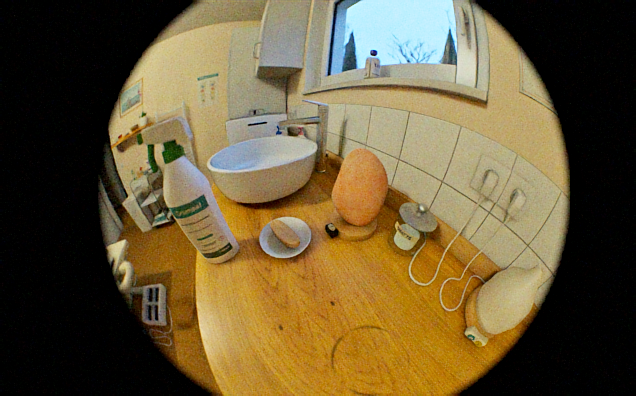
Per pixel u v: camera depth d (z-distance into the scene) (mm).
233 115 912
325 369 93
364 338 140
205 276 177
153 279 413
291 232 282
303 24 505
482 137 175
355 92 455
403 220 254
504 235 153
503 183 149
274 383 57
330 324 161
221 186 303
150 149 74
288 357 103
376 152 463
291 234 278
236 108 895
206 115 1107
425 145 308
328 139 702
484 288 127
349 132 552
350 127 538
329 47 603
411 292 205
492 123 144
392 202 436
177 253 804
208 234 176
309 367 94
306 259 266
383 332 146
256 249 266
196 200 146
